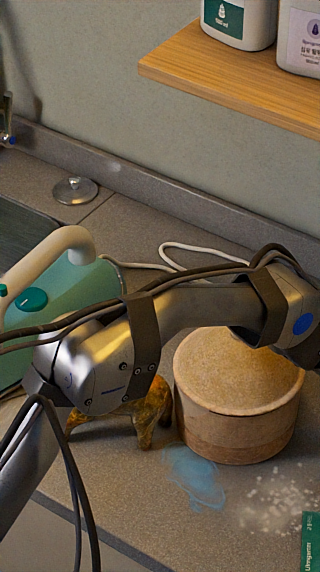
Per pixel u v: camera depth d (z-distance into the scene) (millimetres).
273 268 1083
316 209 1514
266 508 1279
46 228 1686
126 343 930
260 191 1555
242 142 1522
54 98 1694
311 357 1128
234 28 1236
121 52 1557
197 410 1280
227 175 1574
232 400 1260
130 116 1620
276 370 1274
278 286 1059
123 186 1696
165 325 956
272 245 1110
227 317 1017
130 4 1496
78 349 930
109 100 1626
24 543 1456
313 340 1118
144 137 1628
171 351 1464
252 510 1277
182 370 1300
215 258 1601
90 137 1697
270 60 1236
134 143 1648
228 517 1270
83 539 1351
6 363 1377
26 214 1696
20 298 1407
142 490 1298
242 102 1180
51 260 1387
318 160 1462
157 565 1234
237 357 1263
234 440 1289
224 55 1243
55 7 1581
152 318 946
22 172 1752
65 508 1284
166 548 1239
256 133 1498
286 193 1529
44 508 1364
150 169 1660
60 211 1680
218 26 1252
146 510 1277
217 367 1268
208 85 1198
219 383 1264
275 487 1301
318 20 1157
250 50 1245
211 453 1318
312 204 1513
